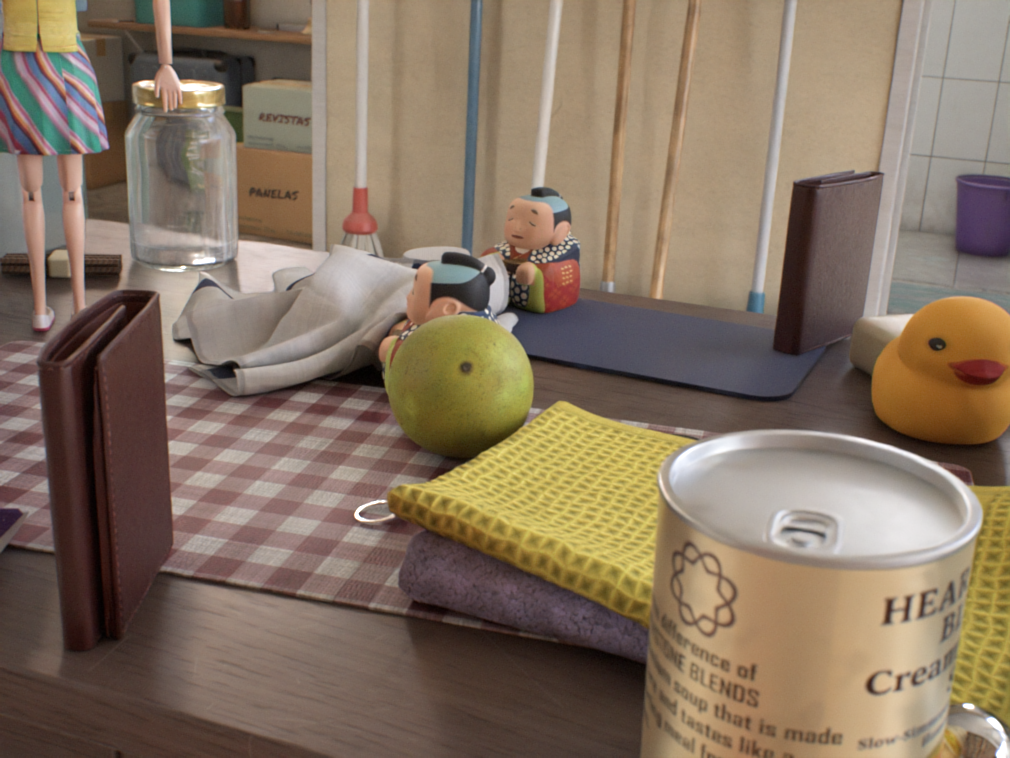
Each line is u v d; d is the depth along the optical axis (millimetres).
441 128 2430
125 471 440
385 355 679
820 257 776
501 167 2409
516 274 847
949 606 306
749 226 2269
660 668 333
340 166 2532
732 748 315
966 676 414
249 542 521
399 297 727
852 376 766
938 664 311
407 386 585
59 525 422
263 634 456
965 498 324
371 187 2521
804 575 293
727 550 302
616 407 696
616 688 433
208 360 726
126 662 434
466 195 2394
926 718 314
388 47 2421
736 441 361
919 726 313
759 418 690
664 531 325
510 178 2408
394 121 2461
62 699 423
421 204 2492
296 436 632
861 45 2114
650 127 2283
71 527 423
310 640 453
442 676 435
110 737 420
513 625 461
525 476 528
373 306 761
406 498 471
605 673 441
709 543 306
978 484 616
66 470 415
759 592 299
